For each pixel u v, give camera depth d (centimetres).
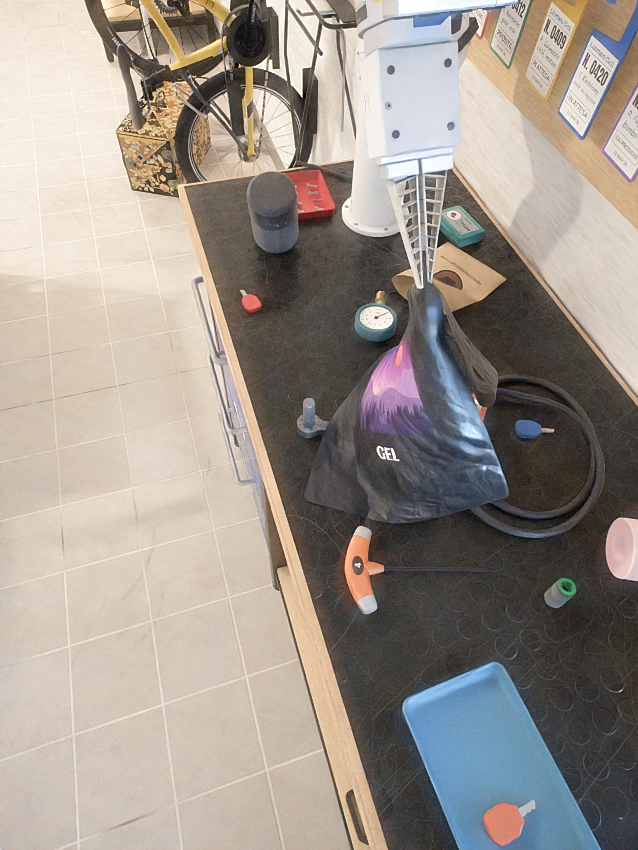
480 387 62.7
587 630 64.7
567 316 93.9
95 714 139.0
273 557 136.6
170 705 140.4
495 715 59.2
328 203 108.7
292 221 93.6
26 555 161.2
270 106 261.0
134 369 201.0
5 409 189.7
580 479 75.9
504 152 103.0
